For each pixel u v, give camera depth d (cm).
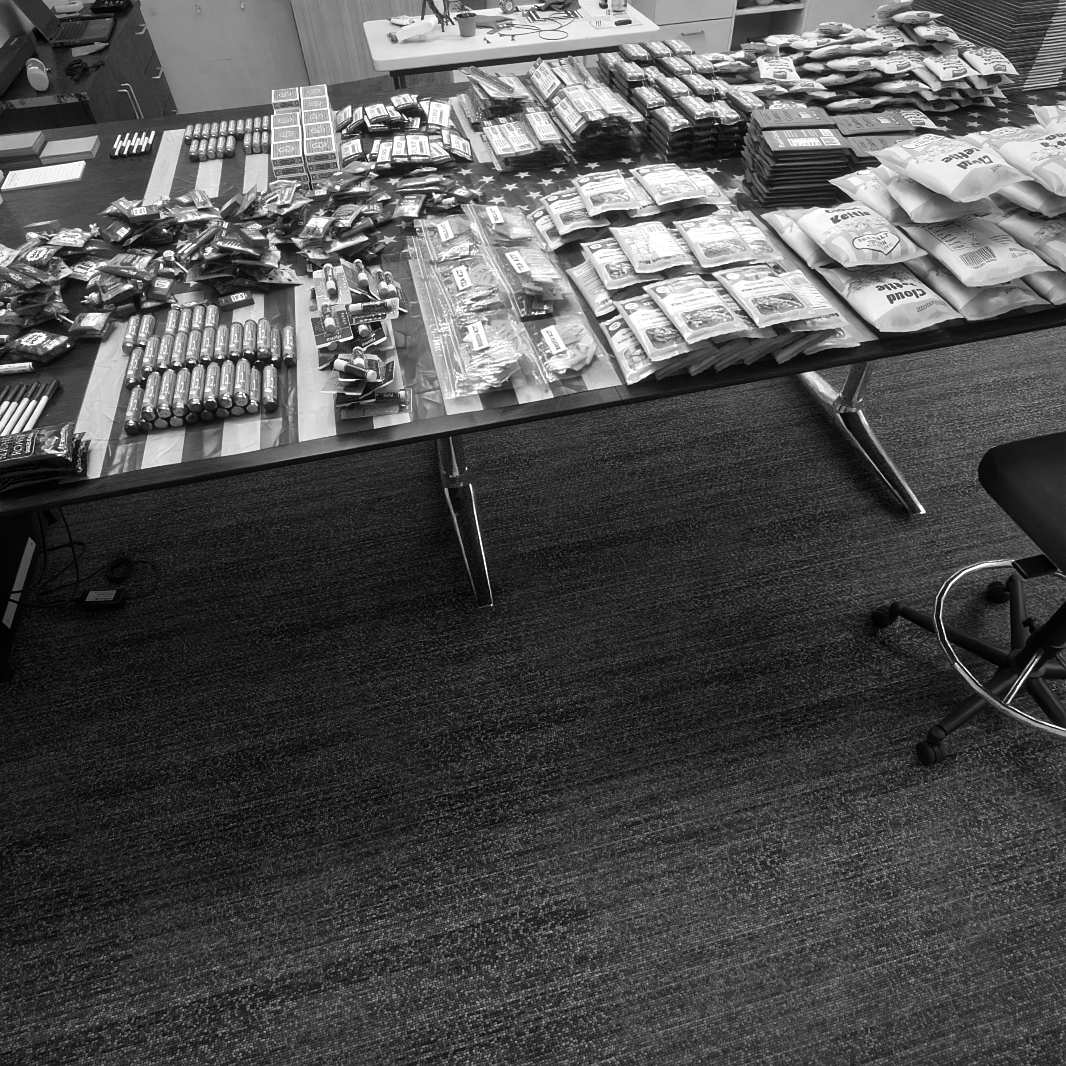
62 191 162.5
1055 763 159.6
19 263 121.6
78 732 172.5
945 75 167.3
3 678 181.2
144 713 175.3
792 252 132.8
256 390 106.7
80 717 175.1
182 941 141.5
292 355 112.7
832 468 224.7
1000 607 187.8
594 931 140.3
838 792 156.9
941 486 217.9
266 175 164.6
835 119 150.7
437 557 205.6
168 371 107.3
